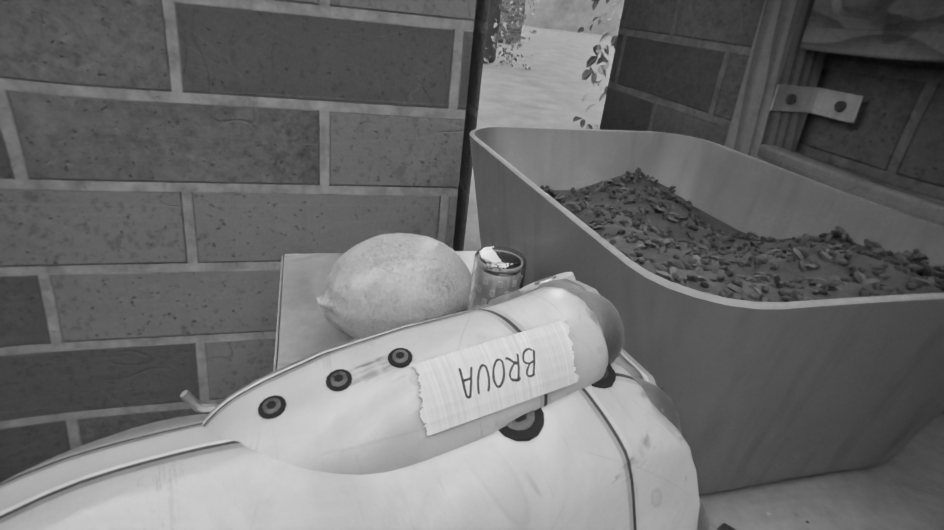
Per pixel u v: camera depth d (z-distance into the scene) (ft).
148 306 1.733
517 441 0.284
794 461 0.947
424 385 0.270
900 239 1.146
